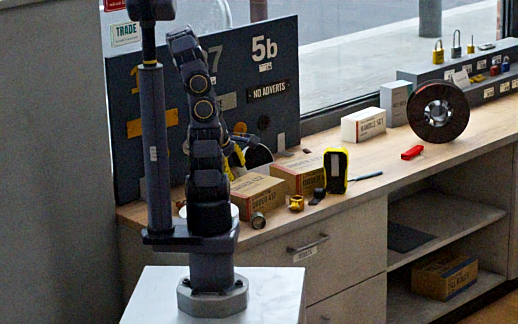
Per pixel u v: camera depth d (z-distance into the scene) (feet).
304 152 11.466
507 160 12.259
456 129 11.616
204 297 7.966
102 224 10.053
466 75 12.918
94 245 10.042
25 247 9.525
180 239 7.799
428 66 12.922
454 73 12.775
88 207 9.902
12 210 9.352
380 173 10.820
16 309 9.598
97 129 9.782
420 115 11.578
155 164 7.672
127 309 8.151
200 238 7.785
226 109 10.901
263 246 9.684
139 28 10.301
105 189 9.989
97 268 10.123
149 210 7.817
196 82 7.780
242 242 9.429
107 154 9.919
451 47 13.213
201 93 7.787
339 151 10.209
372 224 10.653
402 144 11.696
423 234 11.852
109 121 10.036
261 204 9.921
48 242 9.683
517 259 12.642
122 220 10.071
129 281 10.247
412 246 11.563
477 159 12.576
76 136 9.643
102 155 9.883
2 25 8.891
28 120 9.267
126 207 10.244
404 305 12.103
